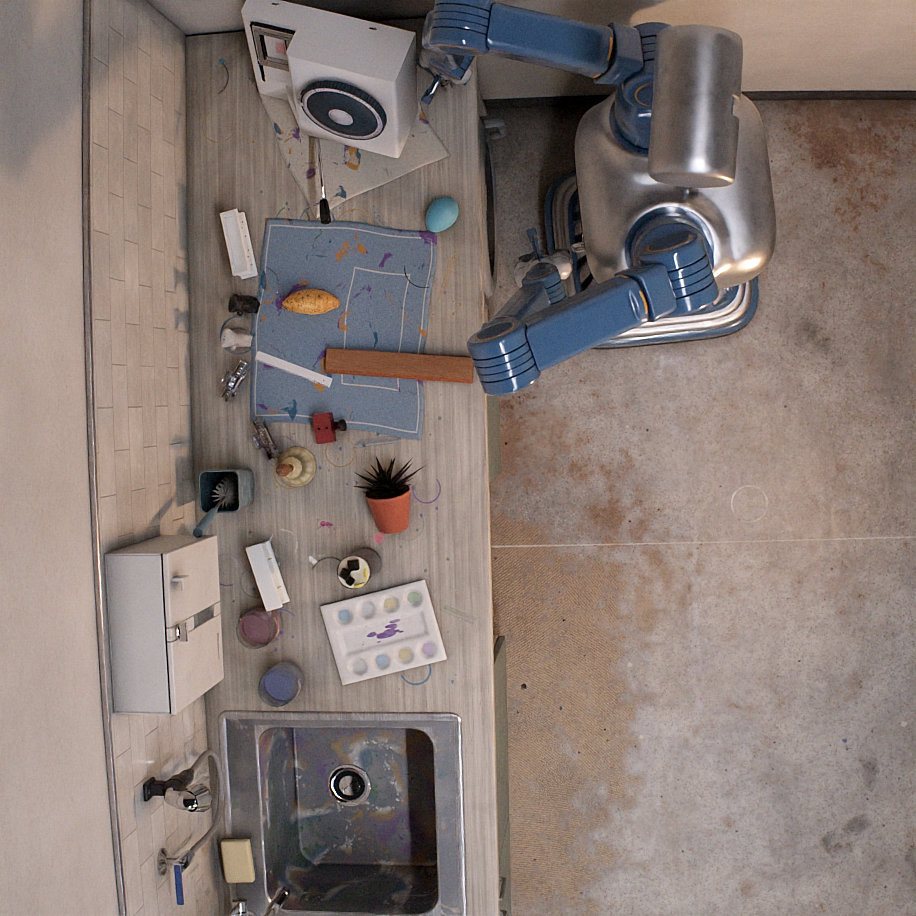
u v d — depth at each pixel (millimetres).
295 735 2998
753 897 3545
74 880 2008
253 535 2707
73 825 2020
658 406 3506
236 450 2702
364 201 2647
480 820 2688
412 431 2659
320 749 2994
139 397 2390
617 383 3514
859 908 3514
